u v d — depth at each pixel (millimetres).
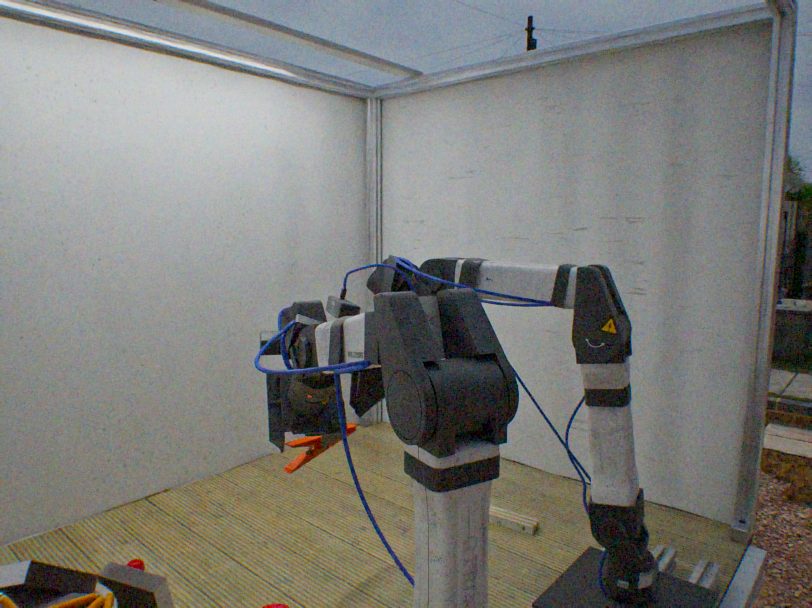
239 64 1214
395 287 901
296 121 1382
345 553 972
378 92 1500
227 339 1285
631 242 1144
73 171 1016
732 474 1054
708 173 1039
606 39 1100
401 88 1448
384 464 1352
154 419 1174
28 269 973
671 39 1039
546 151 1241
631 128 1121
